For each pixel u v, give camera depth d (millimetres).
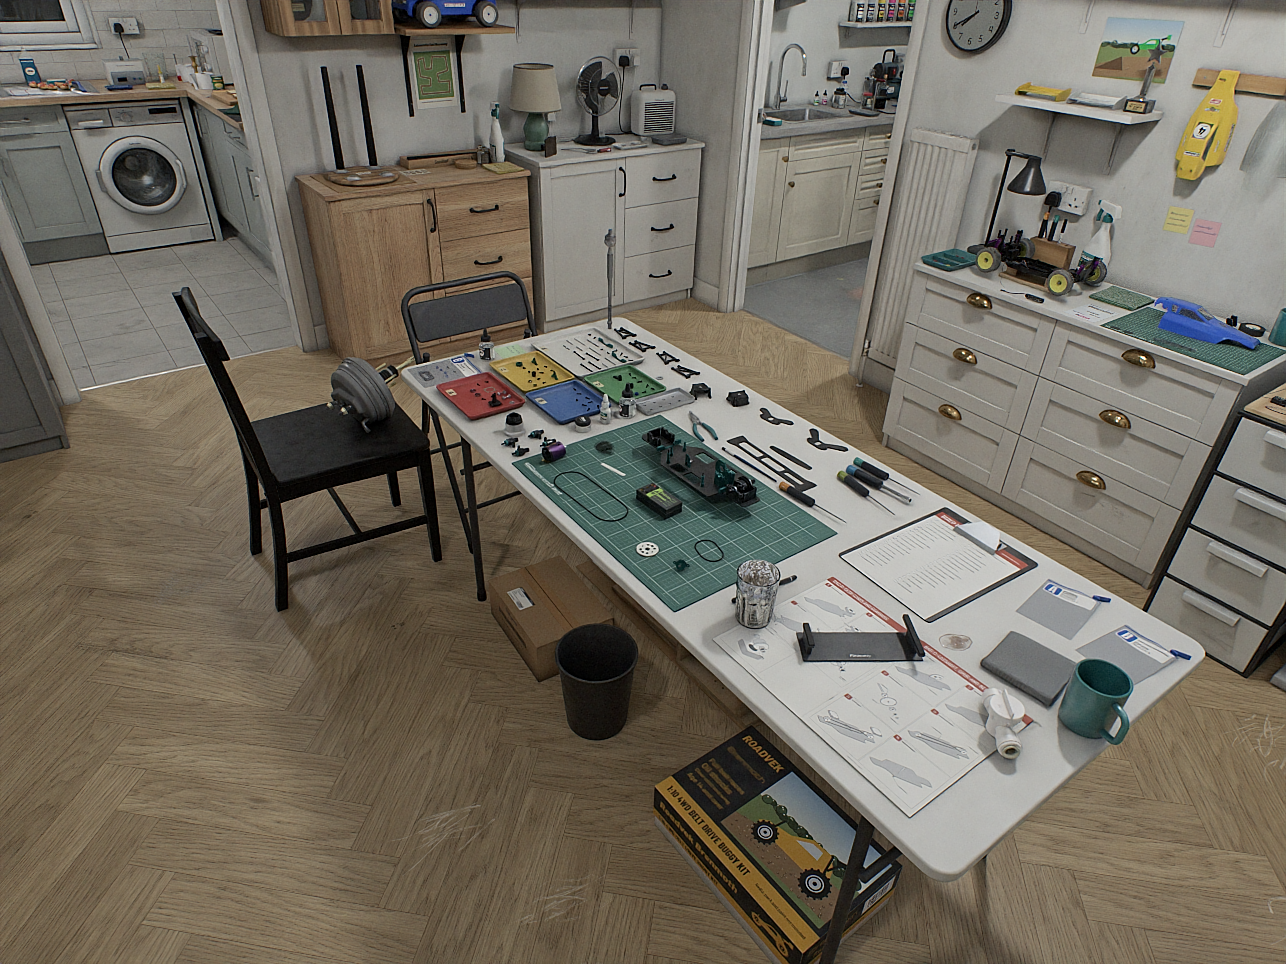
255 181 4411
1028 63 2913
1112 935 1753
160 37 5193
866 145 4959
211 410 3526
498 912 1751
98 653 2334
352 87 3621
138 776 2002
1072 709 1247
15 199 4693
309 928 1710
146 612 2479
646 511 1710
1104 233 2800
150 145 4936
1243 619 2352
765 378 3964
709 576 1540
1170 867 1889
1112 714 1218
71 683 2239
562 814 1953
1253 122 2446
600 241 4256
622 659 2171
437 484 3108
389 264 3681
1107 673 1261
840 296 4938
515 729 2158
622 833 1916
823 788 2037
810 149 4714
